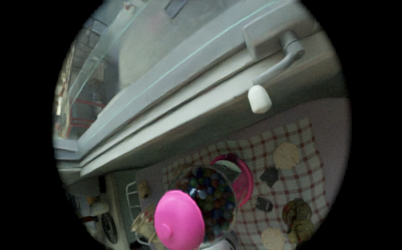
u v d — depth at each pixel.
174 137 0.459
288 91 0.358
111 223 0.692
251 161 0.381
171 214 0.167
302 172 0.315
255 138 0.382
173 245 0.161
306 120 0.322
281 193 0.333
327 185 0.282
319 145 0.303
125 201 0.748
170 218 0.166
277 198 0.337
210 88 0.224
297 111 0.336
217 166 0.355
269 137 0.364
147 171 0.584
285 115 0.350
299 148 0.324
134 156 0.561
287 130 0.343
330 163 0.285
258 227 0.350
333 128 0.289
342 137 0.275
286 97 0.408
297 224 0.235
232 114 0.407
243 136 0.399
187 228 0.158
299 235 0.211
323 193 0.283
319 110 0.309
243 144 0.396
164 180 0.530
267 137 0.366
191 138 0.560
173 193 0.190
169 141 0.492
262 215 0.349
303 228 0.224
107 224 0.700
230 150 0.413
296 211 0.274
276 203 0.336
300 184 0.313
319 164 0.295
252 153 0.381
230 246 0.302
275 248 0.310
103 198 0.754
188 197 0.183
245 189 0.330
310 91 0.427
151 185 0.564
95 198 0.814
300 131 0.327
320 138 0.303
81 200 0.943
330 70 0.294
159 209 0.180
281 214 0.326
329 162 0.286
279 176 0.341
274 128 0.360
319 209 0.281
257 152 0.375
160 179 0.542
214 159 0.424
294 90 0.365
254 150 0.380
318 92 0.476
